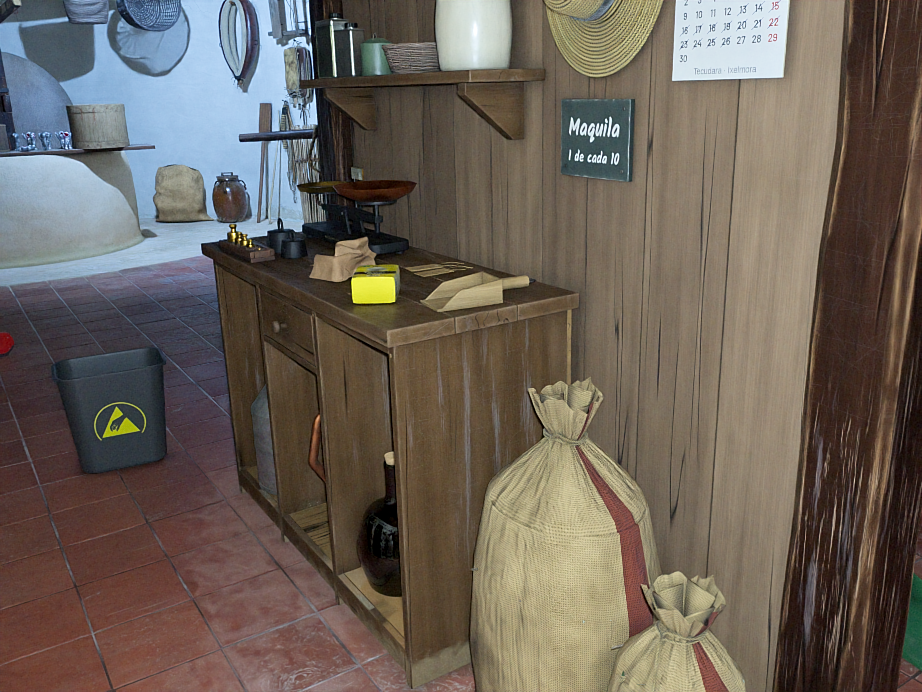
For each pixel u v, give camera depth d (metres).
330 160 2.825
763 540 1.533
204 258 6.819
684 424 1.657
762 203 1.404
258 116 8.583
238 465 2.755
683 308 1.604
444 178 2.299
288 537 2.430
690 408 1.635
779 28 1.302
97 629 2.098
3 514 2.694
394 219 2.609
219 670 1.937
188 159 8.930
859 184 1.187
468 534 1.842
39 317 5.114
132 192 7.549
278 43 8.160
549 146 1.873
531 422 1.869
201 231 8.157
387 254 2.308
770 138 1.368
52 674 1.939
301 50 7.860
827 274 1.256
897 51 1.110
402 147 2.479
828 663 1.386
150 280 6.057
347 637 2.040
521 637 1.535
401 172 2.512
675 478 1.707
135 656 1.993
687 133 1.519
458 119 2.183
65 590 2.272
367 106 2.571
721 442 1.580
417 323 1.620
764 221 1.407
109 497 2.788
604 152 1.701
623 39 1.593
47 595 2.252
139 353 3.126
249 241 2.310
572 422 1.506
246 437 2.744
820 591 1.371
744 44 1.363
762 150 1.385
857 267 1.213
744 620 1.610
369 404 2.074
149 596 2.230
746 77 1.371
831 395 1.286
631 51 1.583
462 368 1.726
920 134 1.109
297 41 7.948
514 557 1.524
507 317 1.729
